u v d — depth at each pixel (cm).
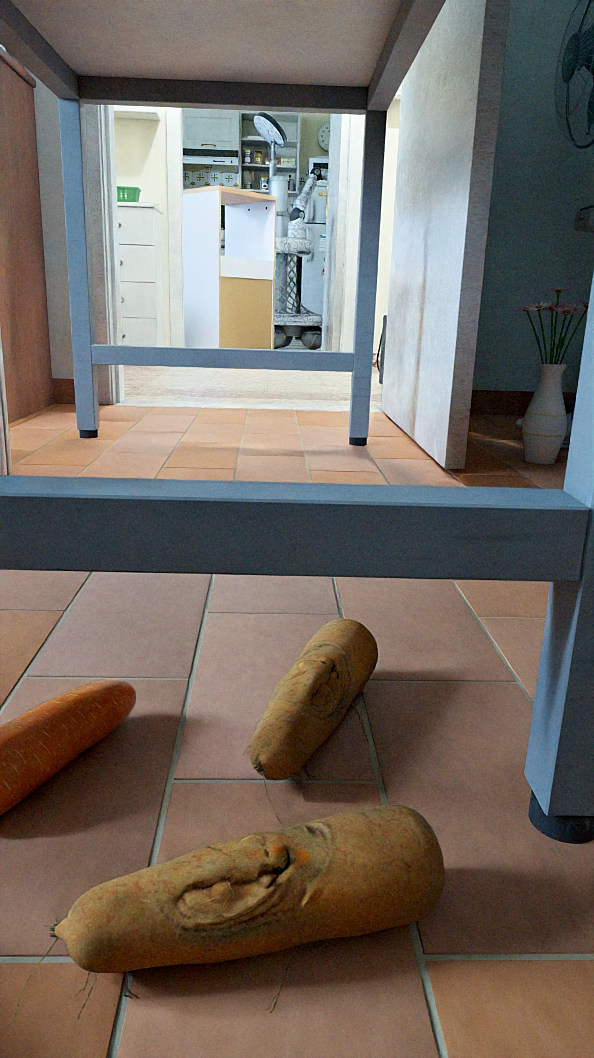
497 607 85.2
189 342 455.4
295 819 48.9
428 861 38.8
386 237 410.7
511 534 41.3
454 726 60.5
